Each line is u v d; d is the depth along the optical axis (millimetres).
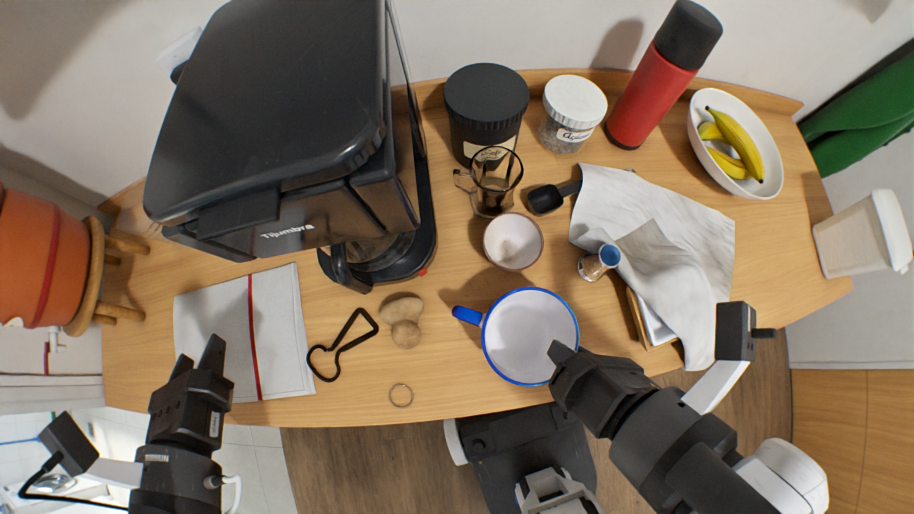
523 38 373
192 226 151
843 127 346
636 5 300
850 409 657
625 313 406
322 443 1211
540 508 648
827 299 379
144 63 232
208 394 212
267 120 134
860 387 620
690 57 249
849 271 313
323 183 149
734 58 362
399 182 164
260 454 1201
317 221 185
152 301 446
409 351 410
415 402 395
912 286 378
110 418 1236
